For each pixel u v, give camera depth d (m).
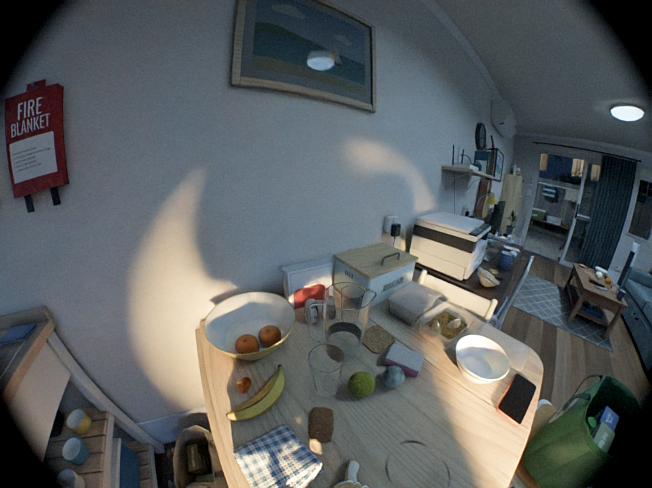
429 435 0.262
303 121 0.581
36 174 0.180
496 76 1.258
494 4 0.492
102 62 0.209
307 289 0.656
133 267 0.417
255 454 0.222
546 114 1.549
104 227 0.346
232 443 0.249
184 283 0.518
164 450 0.530
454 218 0.977
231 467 0.217
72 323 0.312
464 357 0.418
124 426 0.397
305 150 0.619
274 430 0.276
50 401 0.156
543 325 1.256
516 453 0.171
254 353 0.380
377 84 0.687
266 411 0.316
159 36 0.265
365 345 0.503
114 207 0.352
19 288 0.188
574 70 0.617
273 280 0.699
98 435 0.262
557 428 0.209
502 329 1.340
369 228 0.905
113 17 0.167
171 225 0.458
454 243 0.818
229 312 0.548
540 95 1.222
